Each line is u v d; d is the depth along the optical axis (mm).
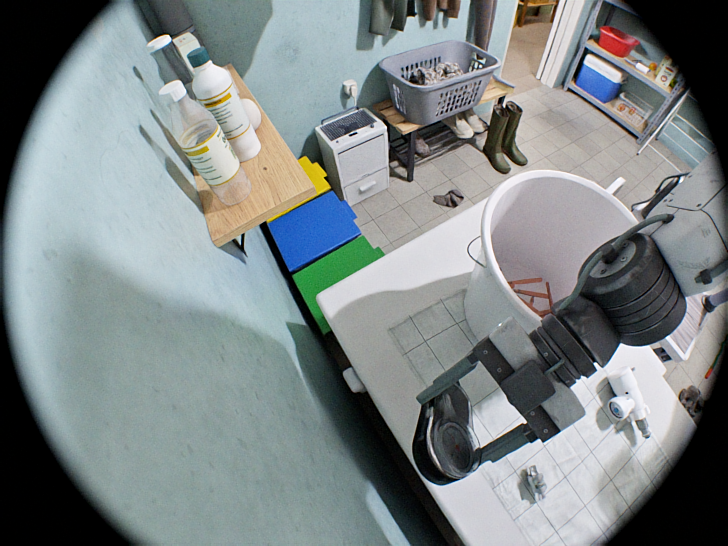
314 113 1452
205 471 149
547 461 431
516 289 584
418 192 1820
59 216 132
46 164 131
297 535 188
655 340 182
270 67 1135
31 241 104
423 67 1487
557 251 519
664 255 174
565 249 501
